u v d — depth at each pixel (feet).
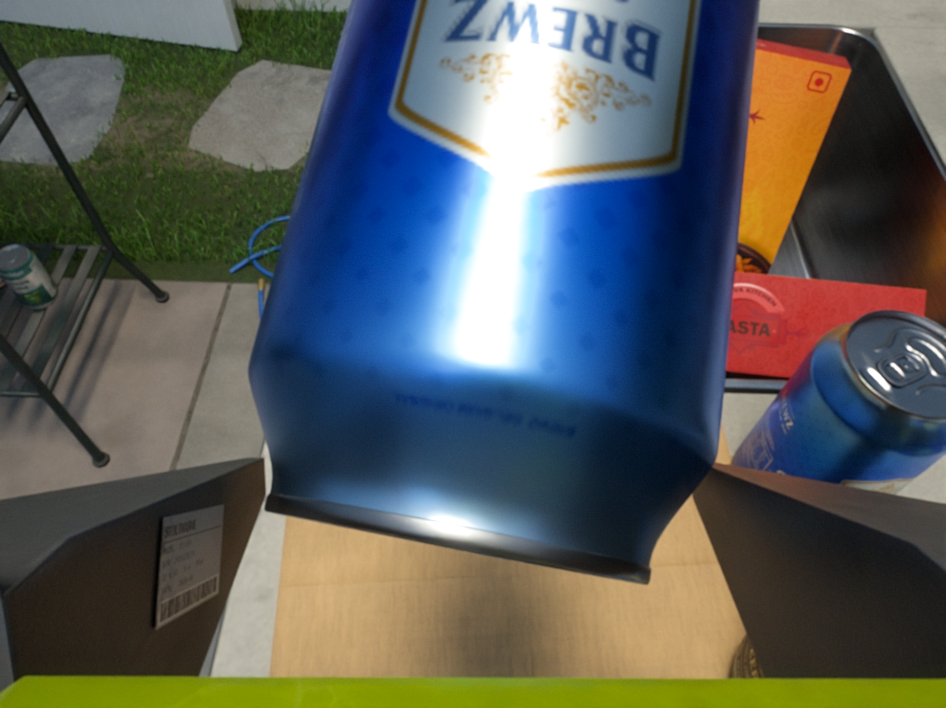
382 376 0.249
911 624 0.187
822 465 1.021
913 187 1.887
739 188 0.327
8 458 4.634
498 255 0.253
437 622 1.126
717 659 1.098
